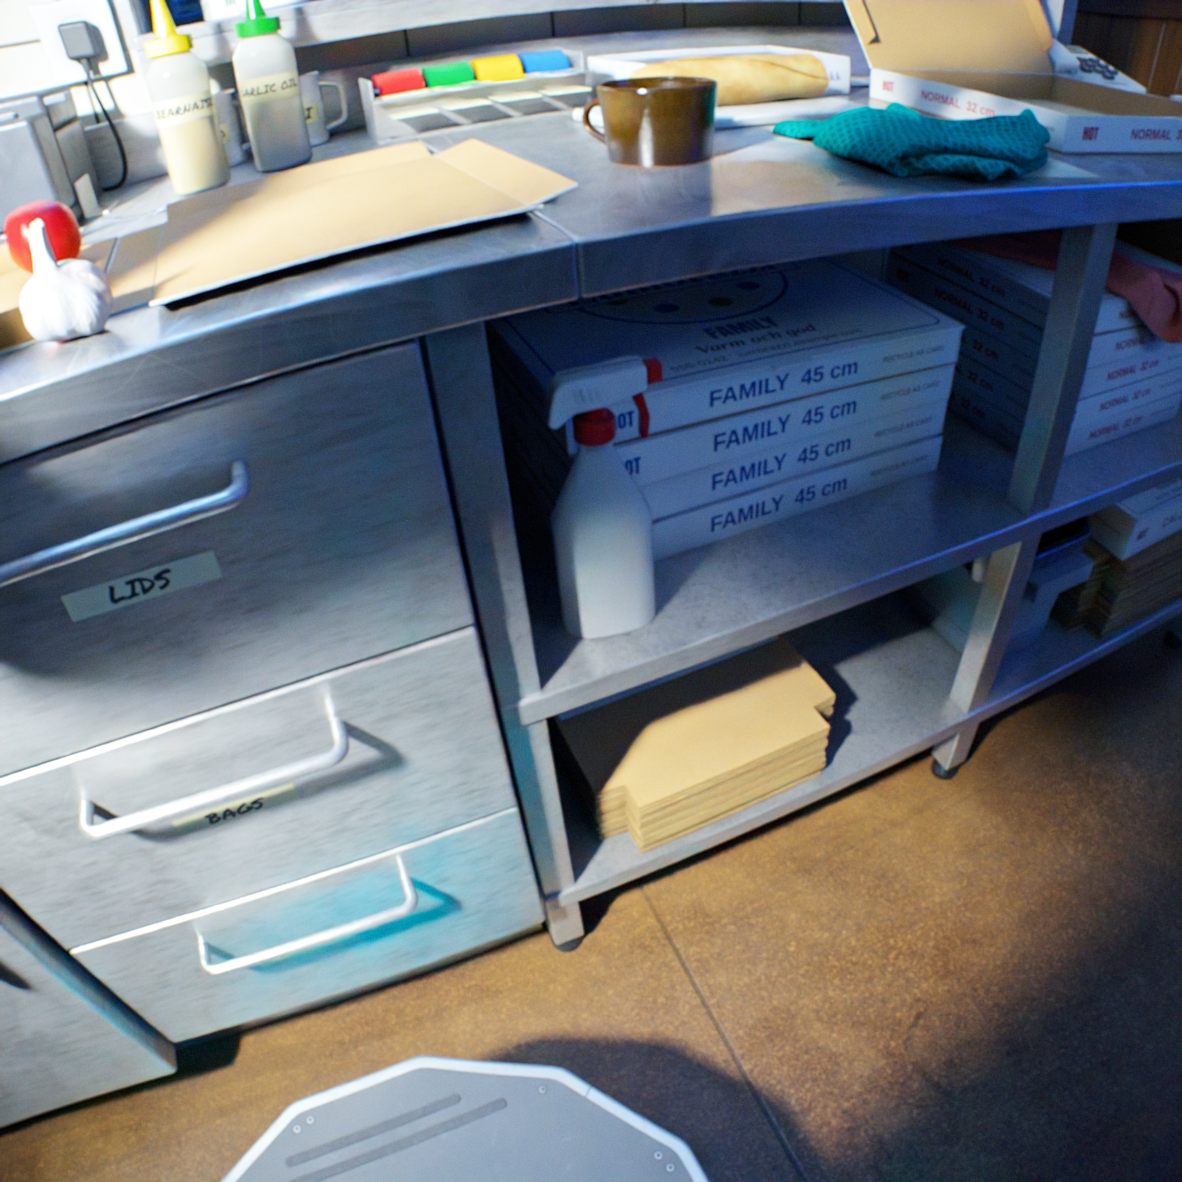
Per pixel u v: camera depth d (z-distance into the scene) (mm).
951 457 1017
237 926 740
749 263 539
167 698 563
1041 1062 886
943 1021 948
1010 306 938
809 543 896
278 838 692
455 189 604
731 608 824
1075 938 1009
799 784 1065
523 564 895
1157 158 724
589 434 675
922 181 587
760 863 1157
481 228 518
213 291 474
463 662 660
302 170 709
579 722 1045
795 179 587
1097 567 1160
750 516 907
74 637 503
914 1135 841
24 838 576
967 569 1132
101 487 457
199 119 702
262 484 504
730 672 1095
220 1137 865
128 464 457
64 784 565
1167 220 1130
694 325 879
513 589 670
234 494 462
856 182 580
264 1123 882
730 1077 922
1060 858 1109
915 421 938
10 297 534
